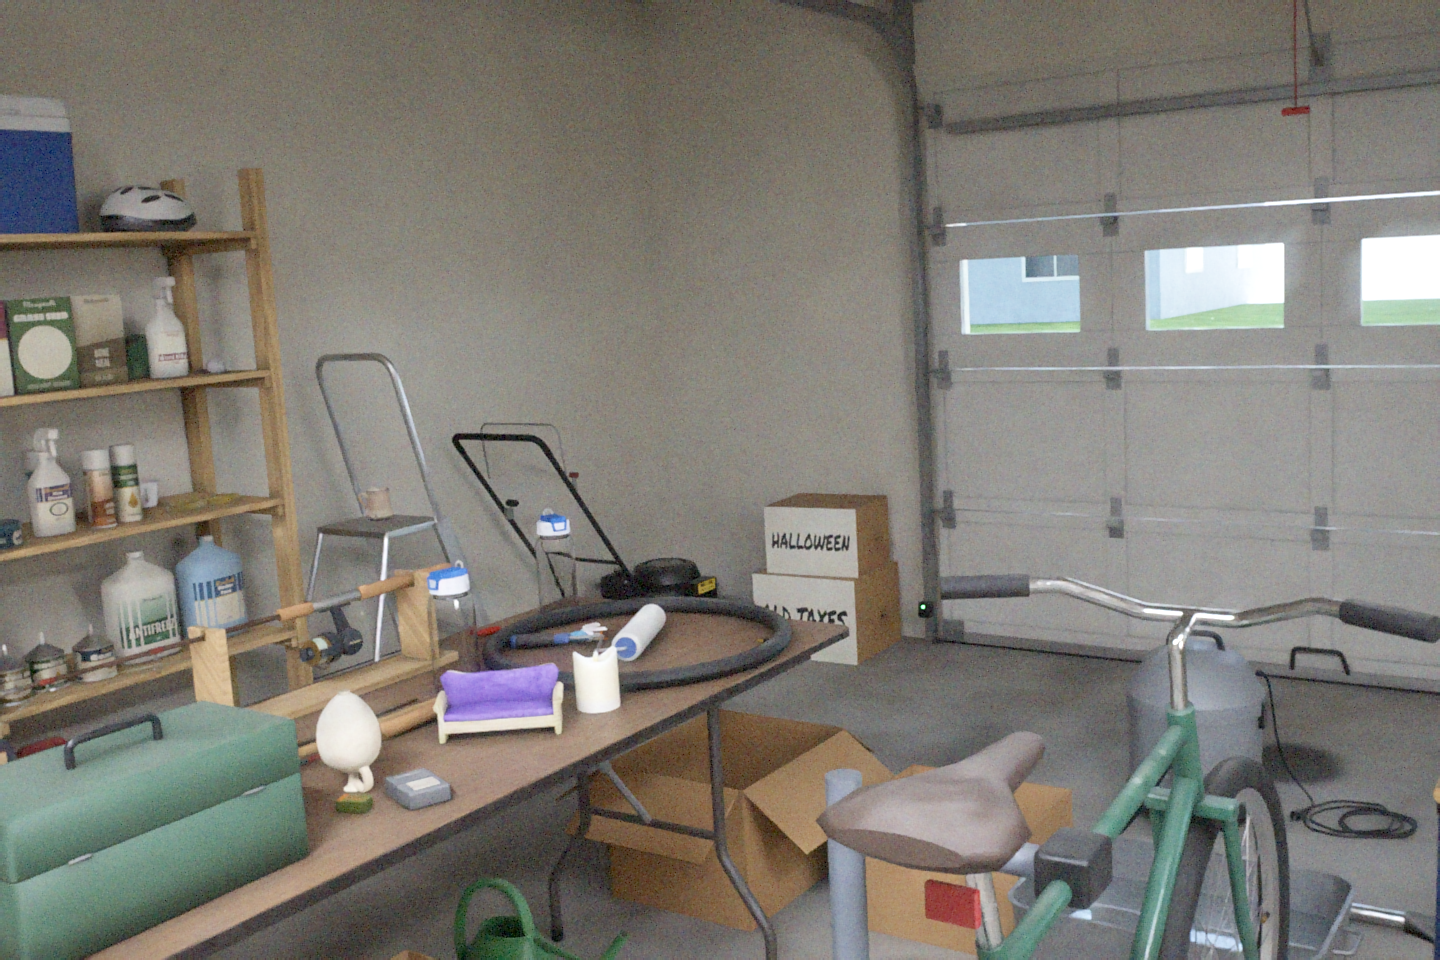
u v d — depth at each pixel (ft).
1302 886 9.145
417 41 15.997
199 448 13.566
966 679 16.419
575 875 11.601
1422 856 10.992
